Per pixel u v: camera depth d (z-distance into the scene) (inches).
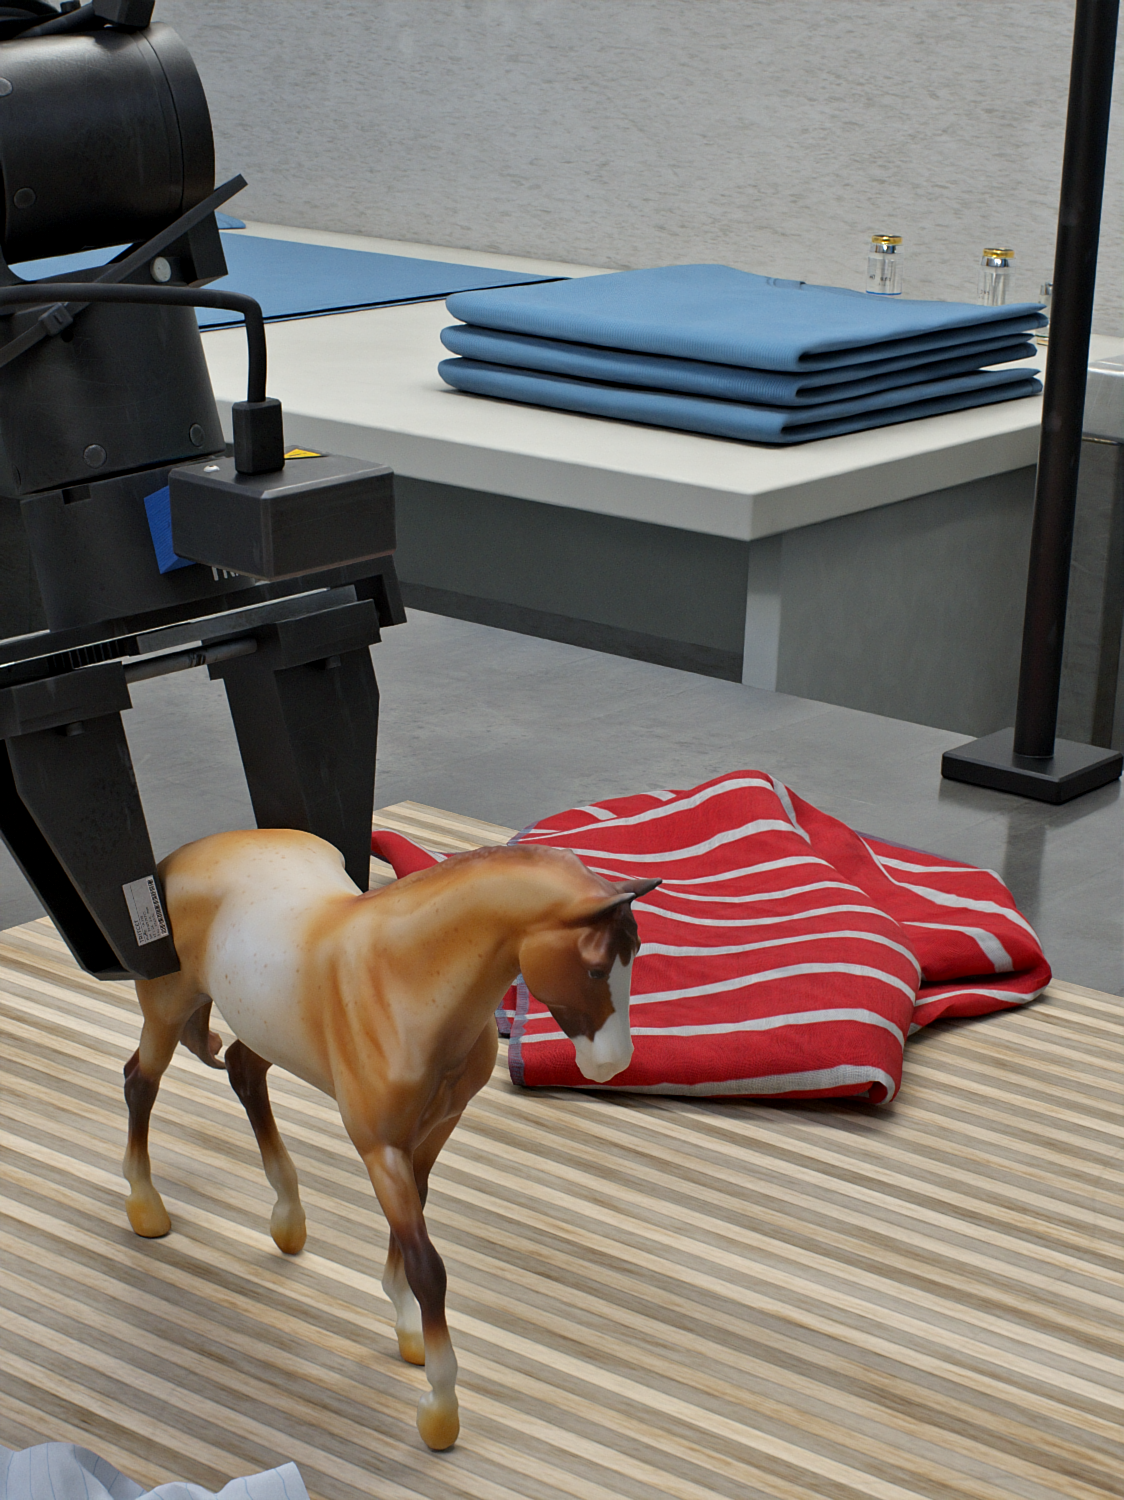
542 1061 38.54
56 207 31.33
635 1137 37.39
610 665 59.72
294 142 112.01
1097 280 93.90
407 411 75.57
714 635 102.02
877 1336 32.53
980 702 79.21
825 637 72.08
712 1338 32.33
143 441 31.41
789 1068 38.09
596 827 46.70
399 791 51.05
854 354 74.44
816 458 71.74
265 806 33.65
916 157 96.79
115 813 31.57
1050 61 93.37
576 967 28.31
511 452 71.40
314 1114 37.66
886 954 40.74
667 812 46.63
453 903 29.03
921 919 44.89
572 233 105.36
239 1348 31.67
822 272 99.70
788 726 55.97
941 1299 33.44
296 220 112.70
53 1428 29.89
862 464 71.36
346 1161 36.34
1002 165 95.05
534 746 54.00
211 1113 37.56
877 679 74.52
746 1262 34.14
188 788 50.71
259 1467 29.34
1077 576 75.74
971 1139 37.76
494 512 106.58
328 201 111.60
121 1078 38.51
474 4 105.91
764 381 72.78
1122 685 86.09
